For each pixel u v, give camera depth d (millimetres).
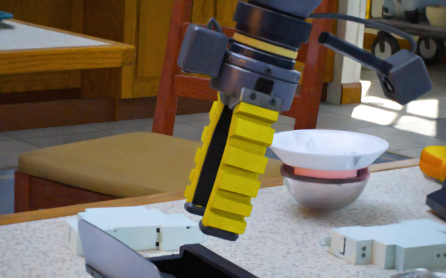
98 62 1932
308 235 971
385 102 6156
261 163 717
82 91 5445
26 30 2078
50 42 1954
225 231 729
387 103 6131
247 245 934
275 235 965
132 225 903
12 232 932
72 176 2342
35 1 5229
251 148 722
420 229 940
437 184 1166
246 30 730
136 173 2297
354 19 756
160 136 2623
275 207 1048
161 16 5300
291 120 5546
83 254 885
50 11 5285
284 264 894
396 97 771
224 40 728
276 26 721
